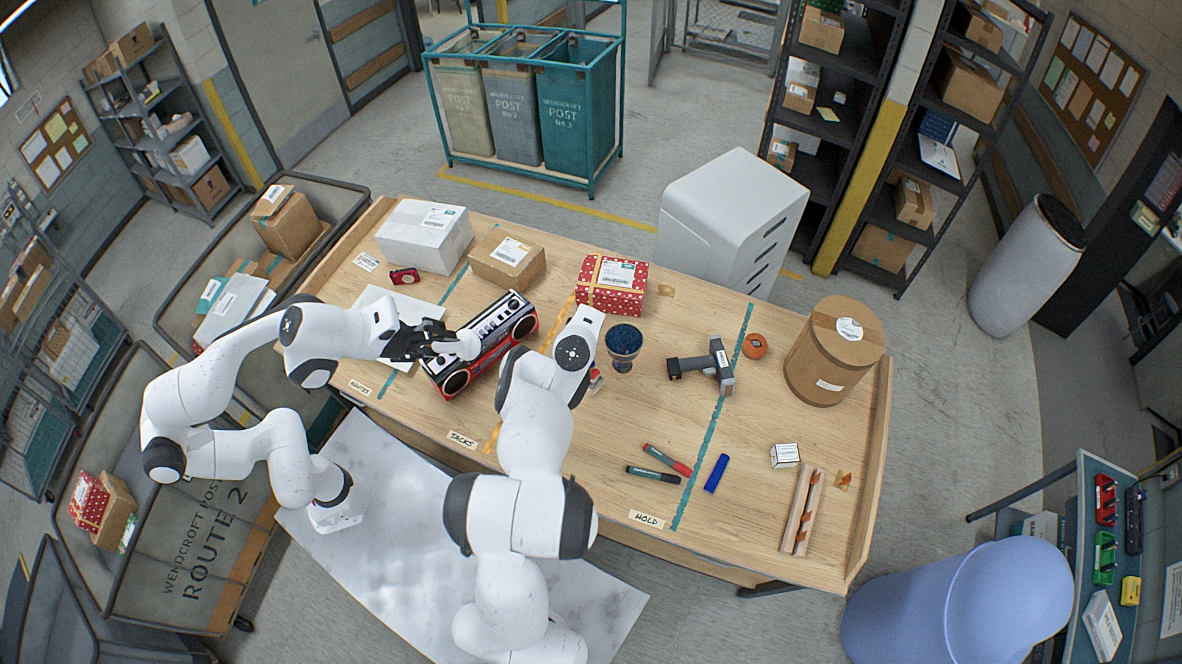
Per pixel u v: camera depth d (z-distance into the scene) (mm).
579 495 616
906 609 1187
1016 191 2652
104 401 1193
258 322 719
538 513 586
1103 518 894
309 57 3019
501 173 3155
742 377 1302
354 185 1733
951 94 1519
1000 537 1492
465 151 3099
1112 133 1343
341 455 1280
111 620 855
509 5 3420
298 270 1486
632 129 3438
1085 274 1906
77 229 2661
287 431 921
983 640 780
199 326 1535
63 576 754
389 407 1263
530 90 2500
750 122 3541
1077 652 677
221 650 1444
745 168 1795
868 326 1103
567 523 583
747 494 1121
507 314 1292
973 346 2336
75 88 1981
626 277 1385
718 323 1403
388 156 3365
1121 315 2477
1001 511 1559
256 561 1579
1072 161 1841
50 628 719
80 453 1069
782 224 1766
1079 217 1758
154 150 2367
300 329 640
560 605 1067
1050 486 1790
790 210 1725
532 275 1476
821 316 1121
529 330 1370
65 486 971
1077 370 2197
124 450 1304
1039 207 1733
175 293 1484
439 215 1482
